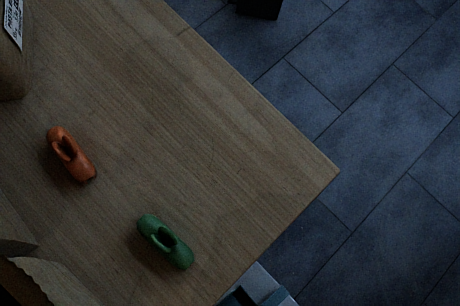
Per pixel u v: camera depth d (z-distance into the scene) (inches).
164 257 16.08
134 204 16.59
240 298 41.38
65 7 19.04
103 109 17.70
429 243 54.03
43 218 16.05
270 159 17.81
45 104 17.49
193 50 19.06
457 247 54.27
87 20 18.95
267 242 16.69
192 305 15.65
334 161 56.17
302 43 61.50
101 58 18.44
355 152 56.92
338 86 59.88
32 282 8.42
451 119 60.21
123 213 16.44
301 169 17.82
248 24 61.51
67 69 18.09
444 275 52.92
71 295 12.56
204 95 18.42
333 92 59.48
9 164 16.55
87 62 18.30
